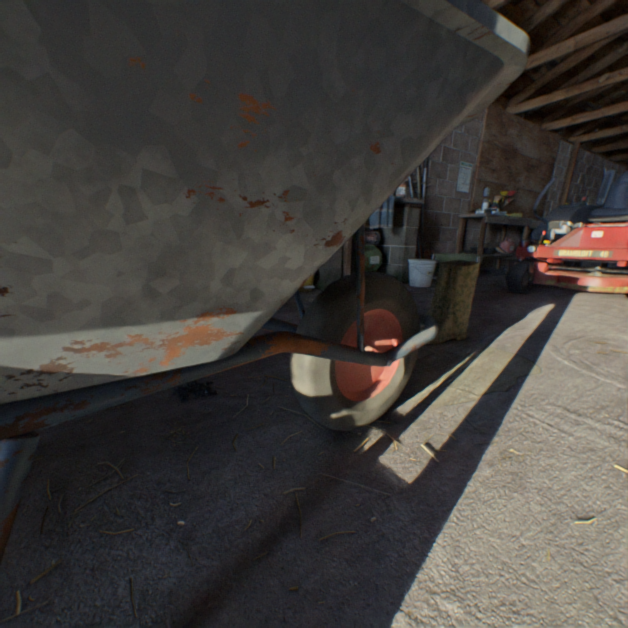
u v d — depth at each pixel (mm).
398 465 651
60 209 181
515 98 4651
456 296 1428
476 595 417
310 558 458
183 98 180
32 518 519
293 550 469
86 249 200
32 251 186
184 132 190
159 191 201
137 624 381
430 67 251
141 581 426
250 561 453
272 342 422
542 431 779
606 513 551
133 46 157
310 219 277
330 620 386
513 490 592
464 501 564
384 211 2858
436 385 1017
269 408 862
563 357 1291
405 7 213
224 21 169
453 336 1471
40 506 542
